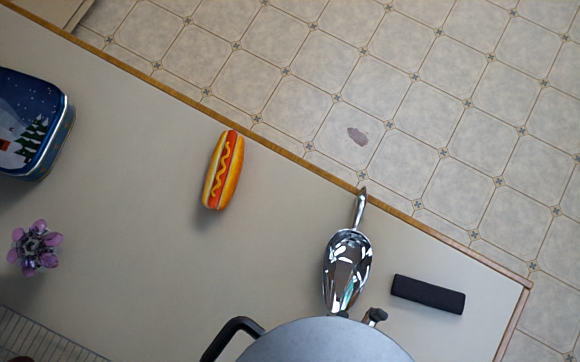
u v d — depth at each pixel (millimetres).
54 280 931
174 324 912
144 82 1034
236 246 949
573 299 1826
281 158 994
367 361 517
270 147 999
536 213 1907
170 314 917
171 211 965
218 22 2105
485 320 918
